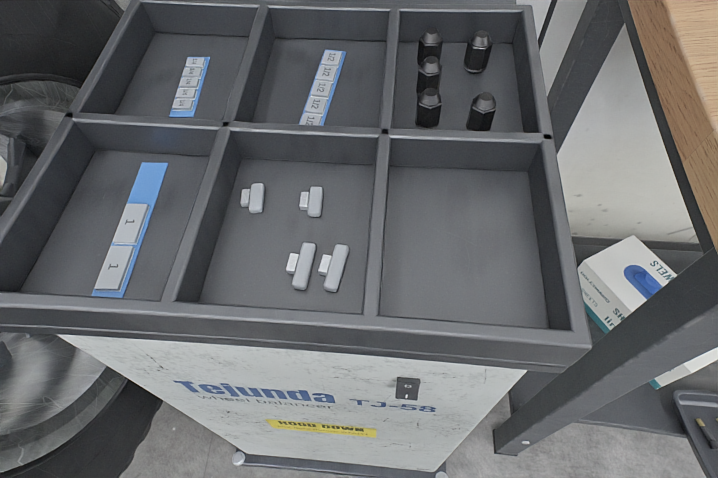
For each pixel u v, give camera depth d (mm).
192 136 436
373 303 327
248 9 528
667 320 439
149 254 402
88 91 455
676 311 427
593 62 713
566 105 783
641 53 529
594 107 890
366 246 398
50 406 664
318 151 437
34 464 591
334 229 409
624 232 1217
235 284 383
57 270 396
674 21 415
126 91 514
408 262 389
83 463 662
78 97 451
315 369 445
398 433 677
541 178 394
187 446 1083
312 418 645
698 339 434
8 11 503
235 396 568
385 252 394
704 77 376
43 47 546
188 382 528
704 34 402
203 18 543
